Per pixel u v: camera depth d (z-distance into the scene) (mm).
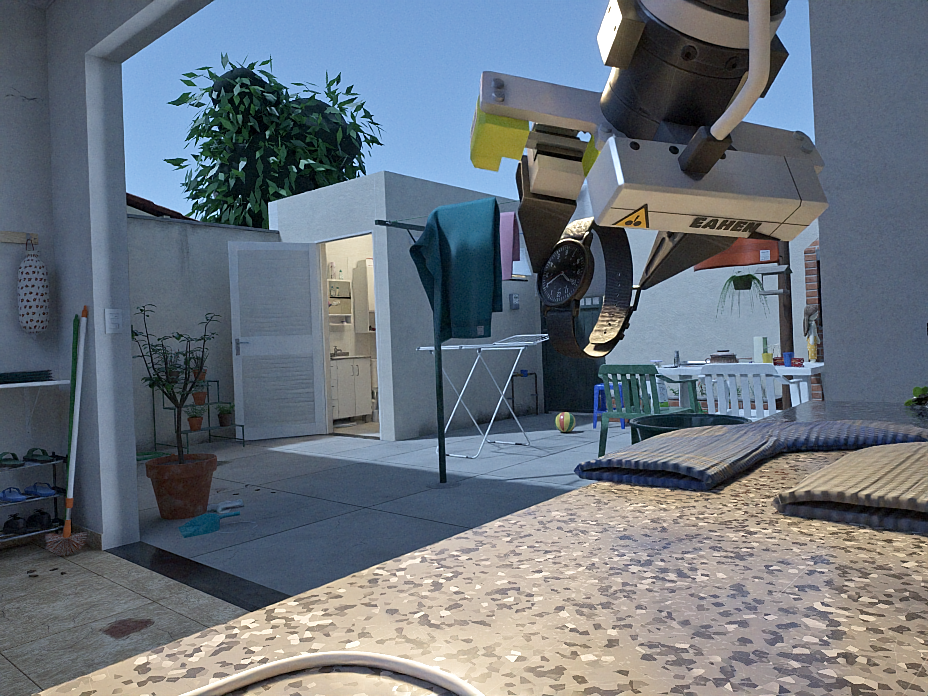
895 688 163
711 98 273
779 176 262
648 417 2703
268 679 180
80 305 3482
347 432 7493
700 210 257
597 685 170
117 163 3482
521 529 312
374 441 6733
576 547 282
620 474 407
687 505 342
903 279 1166
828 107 1234
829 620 202
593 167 264
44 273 3550
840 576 237
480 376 7748
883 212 1183
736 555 264
